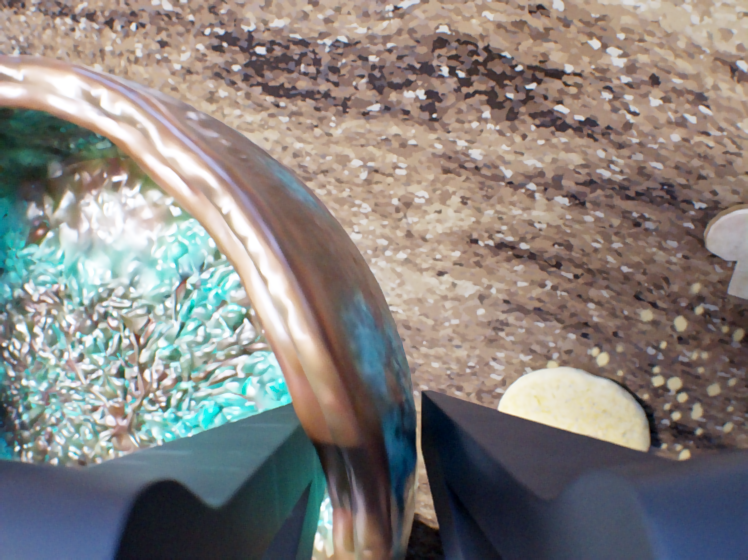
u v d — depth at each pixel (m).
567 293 0.282
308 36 0.267
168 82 0.308
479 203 0.277
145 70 0.310
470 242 0.288
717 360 0.268
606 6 0.215
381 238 0.306
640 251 0.258
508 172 0.264
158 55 0.302
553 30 0.227
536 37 0.231
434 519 0.402
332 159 0.294
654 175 0.239
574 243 0.268
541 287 0.286
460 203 0.280
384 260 0.312
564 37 0.227
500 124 0.255
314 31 0.265
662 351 0.277
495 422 0.081
